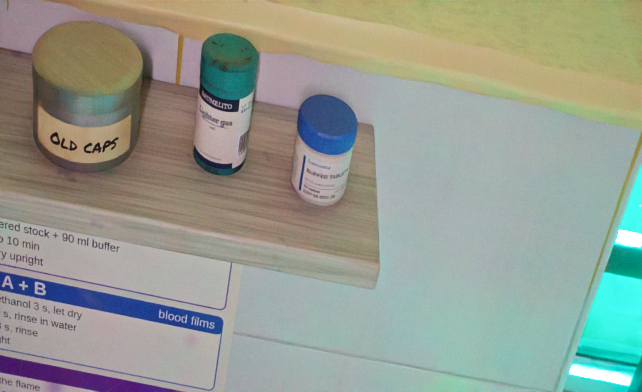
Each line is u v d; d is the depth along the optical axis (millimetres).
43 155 738
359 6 812
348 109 756
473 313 949
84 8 803
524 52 829
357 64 823
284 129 818
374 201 778
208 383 993
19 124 756
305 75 830
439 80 828
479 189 882
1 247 917
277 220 741
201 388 997
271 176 774
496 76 826
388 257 919
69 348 974
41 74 707
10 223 904
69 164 729
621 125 848
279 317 954
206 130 745
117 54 740
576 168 870
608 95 840
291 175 767
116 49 745
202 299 942
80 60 726
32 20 810
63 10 805
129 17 806
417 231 904
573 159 865
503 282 930
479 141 858
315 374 988
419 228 903
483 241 908
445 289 935
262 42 814
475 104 841
